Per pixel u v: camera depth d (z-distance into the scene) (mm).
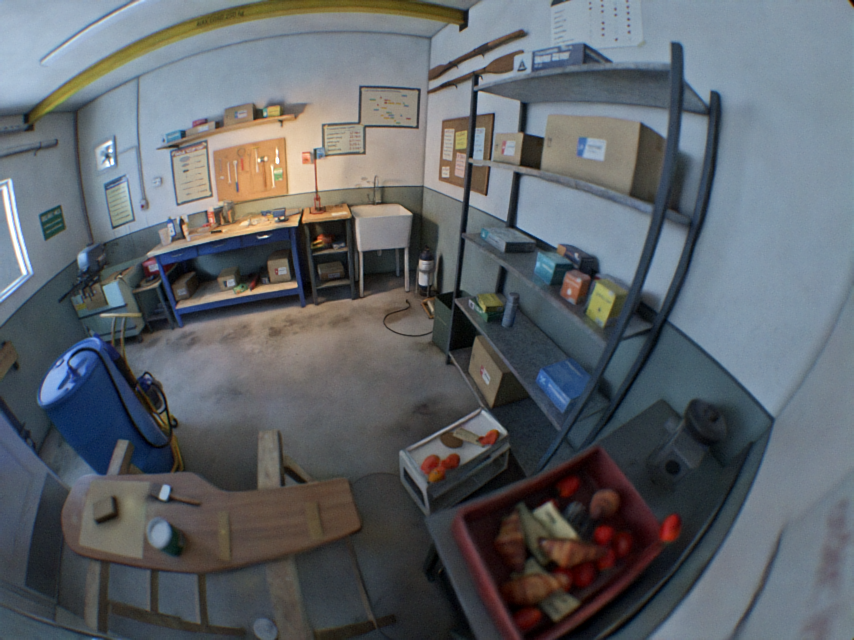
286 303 2855
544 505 503
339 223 3037
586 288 973
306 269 3192
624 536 430
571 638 255
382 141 2674
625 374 1073
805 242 254
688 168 610
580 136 731
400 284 3300
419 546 1094
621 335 745
